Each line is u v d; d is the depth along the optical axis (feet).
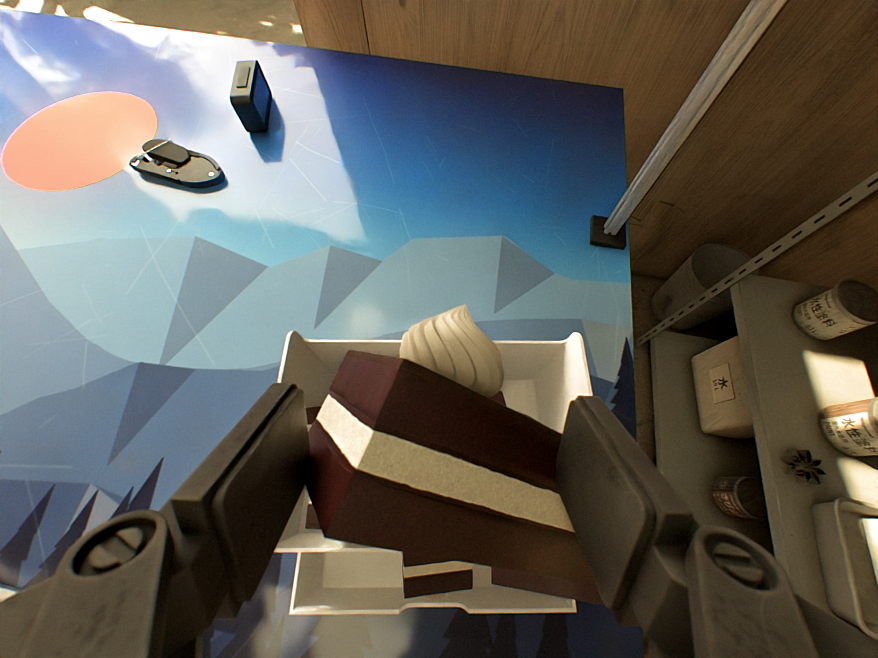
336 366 1.449
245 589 0.217
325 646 1.223
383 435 0.248
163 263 1.859
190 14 7.608
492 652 1.225
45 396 1.561
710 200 3.669
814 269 3.689
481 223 2.007
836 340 2.786
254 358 1.651
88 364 1.625
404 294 1.807
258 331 1.708
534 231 1.990
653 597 0.195
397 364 0.259
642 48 2.592
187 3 7.787
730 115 2.890
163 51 2.631
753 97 2.740
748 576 0.168
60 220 1.964
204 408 1.552
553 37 2.636
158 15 7.570
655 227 4.149
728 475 3.552
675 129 1.361
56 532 1.348
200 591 0.183
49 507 1.382
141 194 2.052
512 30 2.646
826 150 2.993
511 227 1.999
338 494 0.239
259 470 0.229
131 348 1.661
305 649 1.219
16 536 1.340
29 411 1.533
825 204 3.459
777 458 2.409
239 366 1.634
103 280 1.810
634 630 1.257
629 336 1.733
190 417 1.535
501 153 2.244
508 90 2.509
